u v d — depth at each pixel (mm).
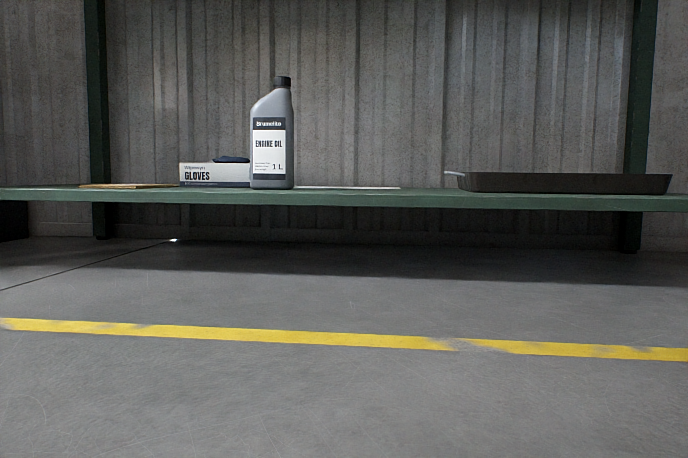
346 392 510
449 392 512
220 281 1023
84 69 1644
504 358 609
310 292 936
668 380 549
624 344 665
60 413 459
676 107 1466
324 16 1541
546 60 1491
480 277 1091
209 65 1595
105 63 1590
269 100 1121
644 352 633
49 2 1631
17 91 1681
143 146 1652
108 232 1627
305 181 1606
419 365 584
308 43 1561
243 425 441
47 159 1694
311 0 1547
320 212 1604
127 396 495
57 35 1643
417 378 547
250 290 947
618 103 1464
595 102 1484
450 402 490
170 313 787
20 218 1612
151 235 1660
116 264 1197
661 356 619
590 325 748
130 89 1631
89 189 1068
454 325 741
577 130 1502
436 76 1510
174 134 1637
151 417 453
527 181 1089
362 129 1570
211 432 428
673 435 432
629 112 1429
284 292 934
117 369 562
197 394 501
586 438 425
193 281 1020
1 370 556
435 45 1502
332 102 1572
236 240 1630
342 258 1317
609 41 1467
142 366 572
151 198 1030
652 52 1384
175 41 1606
